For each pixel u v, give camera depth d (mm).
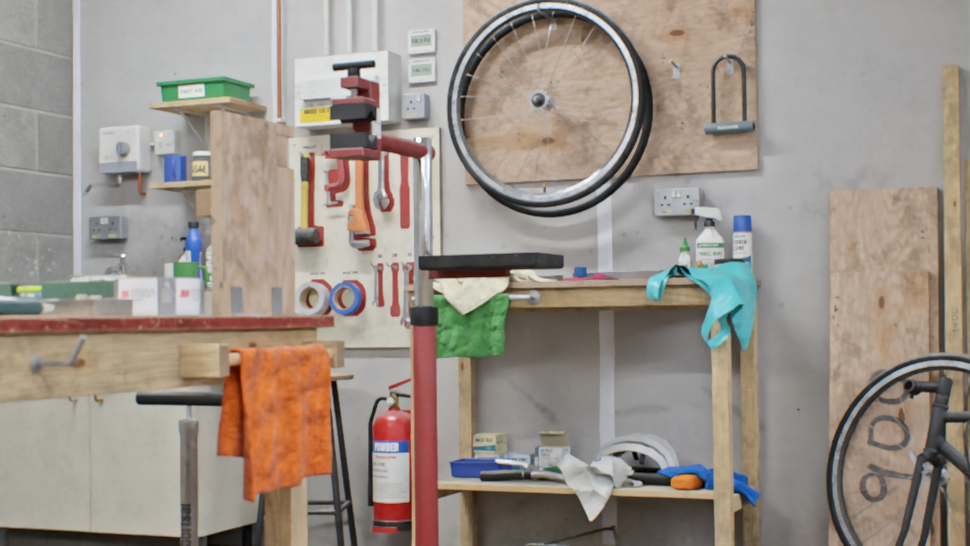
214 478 4707
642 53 4525
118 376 1627
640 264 4526
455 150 4644
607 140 4562
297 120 4909
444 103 4804
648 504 4496
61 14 5354
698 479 4056
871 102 4263
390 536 4840
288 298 2056
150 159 5243
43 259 5227
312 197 4967
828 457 4106
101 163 5236
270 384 1824
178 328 1717
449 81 4799
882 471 4059
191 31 5203
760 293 4376
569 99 4615
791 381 4333
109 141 5227
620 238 4554
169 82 4953
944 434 4159
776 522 4340
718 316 3899
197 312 1829
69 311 1635
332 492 4930
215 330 1812
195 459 2809
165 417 4630
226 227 1911
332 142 2819
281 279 2039
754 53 4387
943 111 4134
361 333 4880
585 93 4595
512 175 4685
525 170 4668
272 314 2014
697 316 4451
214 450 4711
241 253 1944
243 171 1954
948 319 4032
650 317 4509
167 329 1697
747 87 4392
